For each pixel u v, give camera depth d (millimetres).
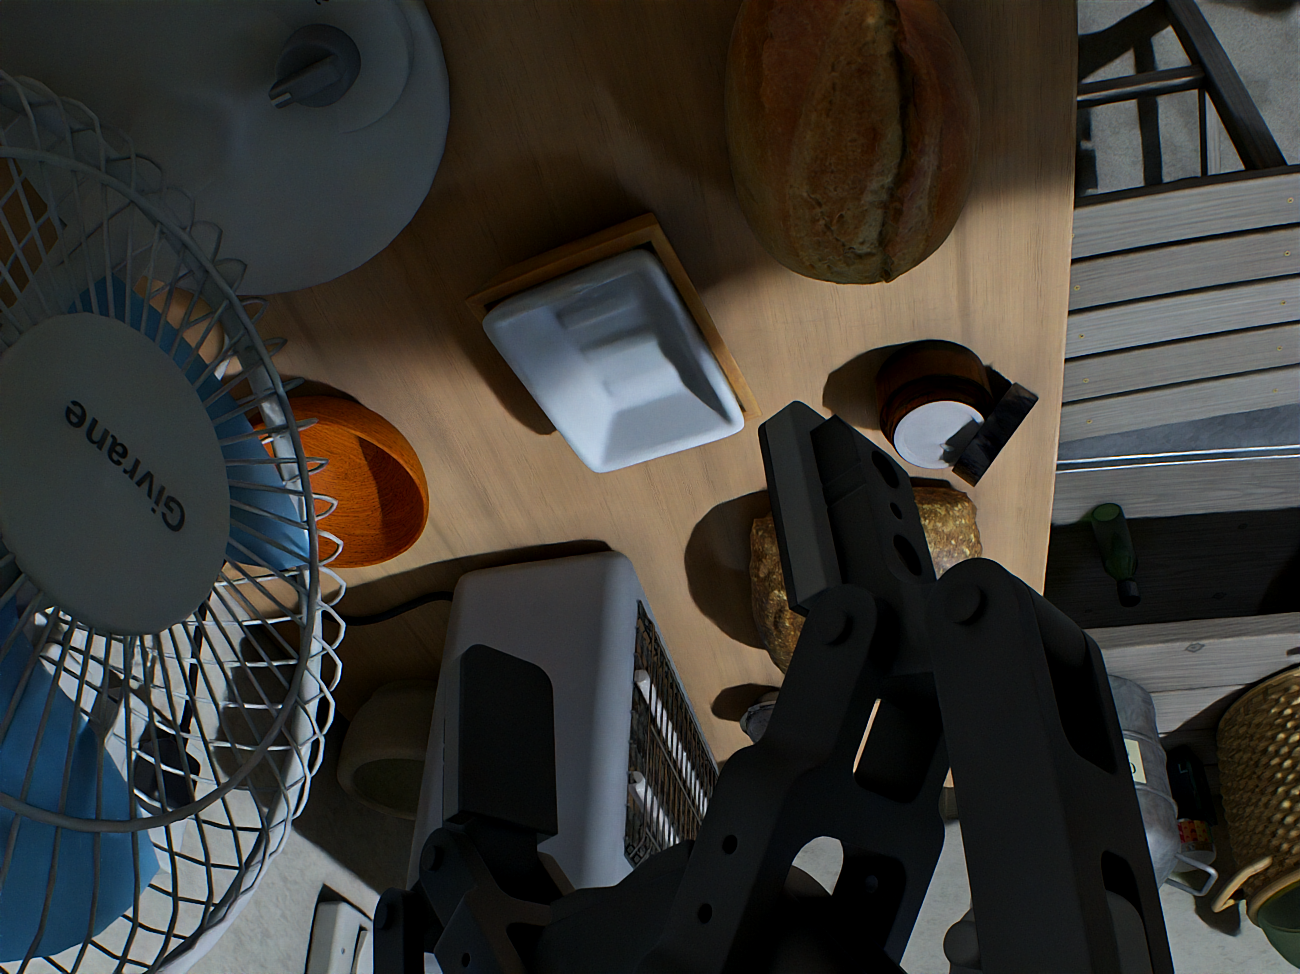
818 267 381
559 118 388
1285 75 1052
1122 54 1066
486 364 511
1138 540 1481
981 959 101
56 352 194
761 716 767
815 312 480
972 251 443
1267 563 1508
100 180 213
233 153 353
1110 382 1023
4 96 218
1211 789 1501
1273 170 784
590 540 638
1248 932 1412
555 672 586
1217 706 1284
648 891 142
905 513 144
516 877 190
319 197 391
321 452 555
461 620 621
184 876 618
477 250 448
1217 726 1331
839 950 122
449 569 664
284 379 515
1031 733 104
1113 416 1066
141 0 300
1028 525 614
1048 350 493
